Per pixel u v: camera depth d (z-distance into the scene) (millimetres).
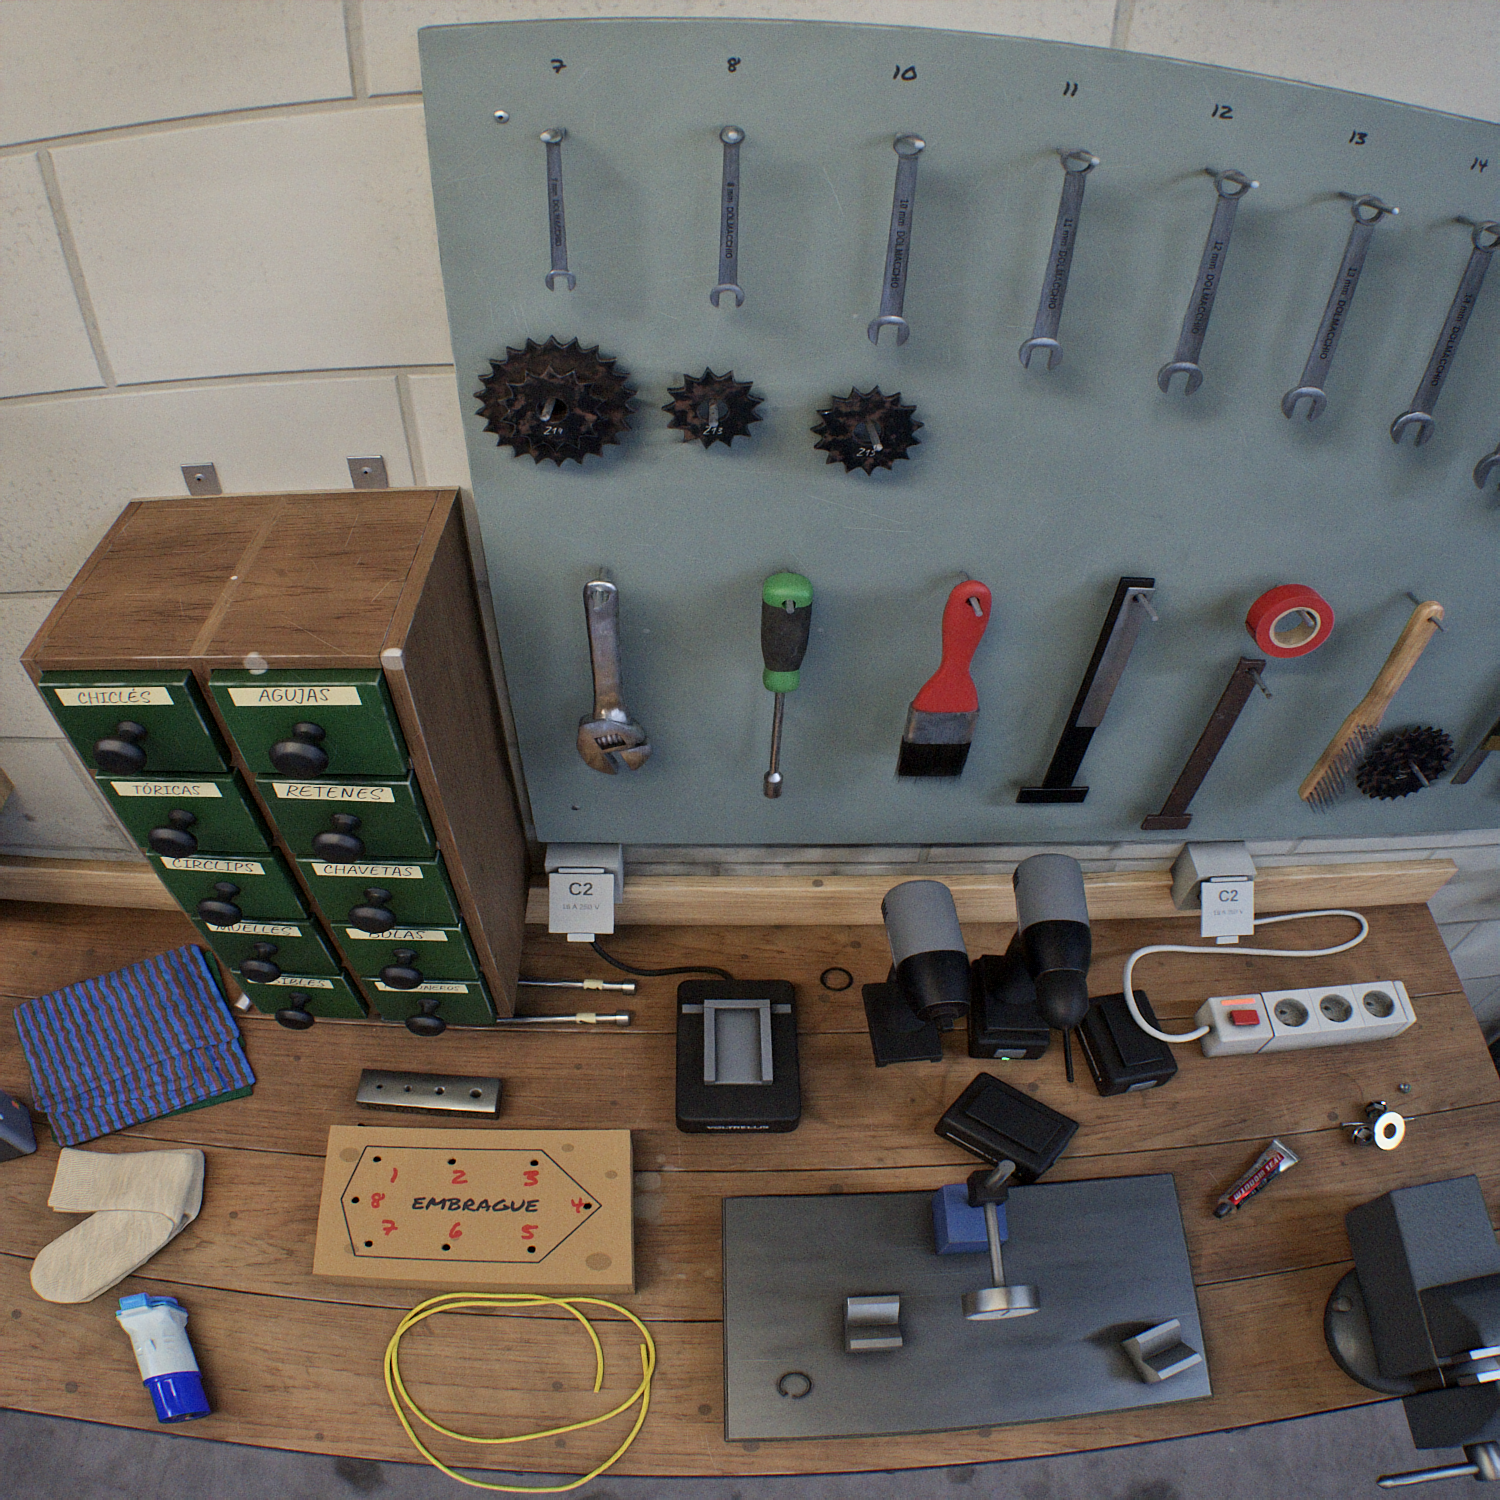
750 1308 814
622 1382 791
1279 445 670
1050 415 658
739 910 1134
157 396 660
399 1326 815
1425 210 522
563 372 616
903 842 1023
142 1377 722
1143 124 500
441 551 688
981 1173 801
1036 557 751
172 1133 943
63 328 611
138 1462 1310
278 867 747
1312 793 915
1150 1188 892
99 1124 926
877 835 1014
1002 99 494
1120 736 906
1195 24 471
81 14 449
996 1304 705
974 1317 724
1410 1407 687
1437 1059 1017
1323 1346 788
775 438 674
